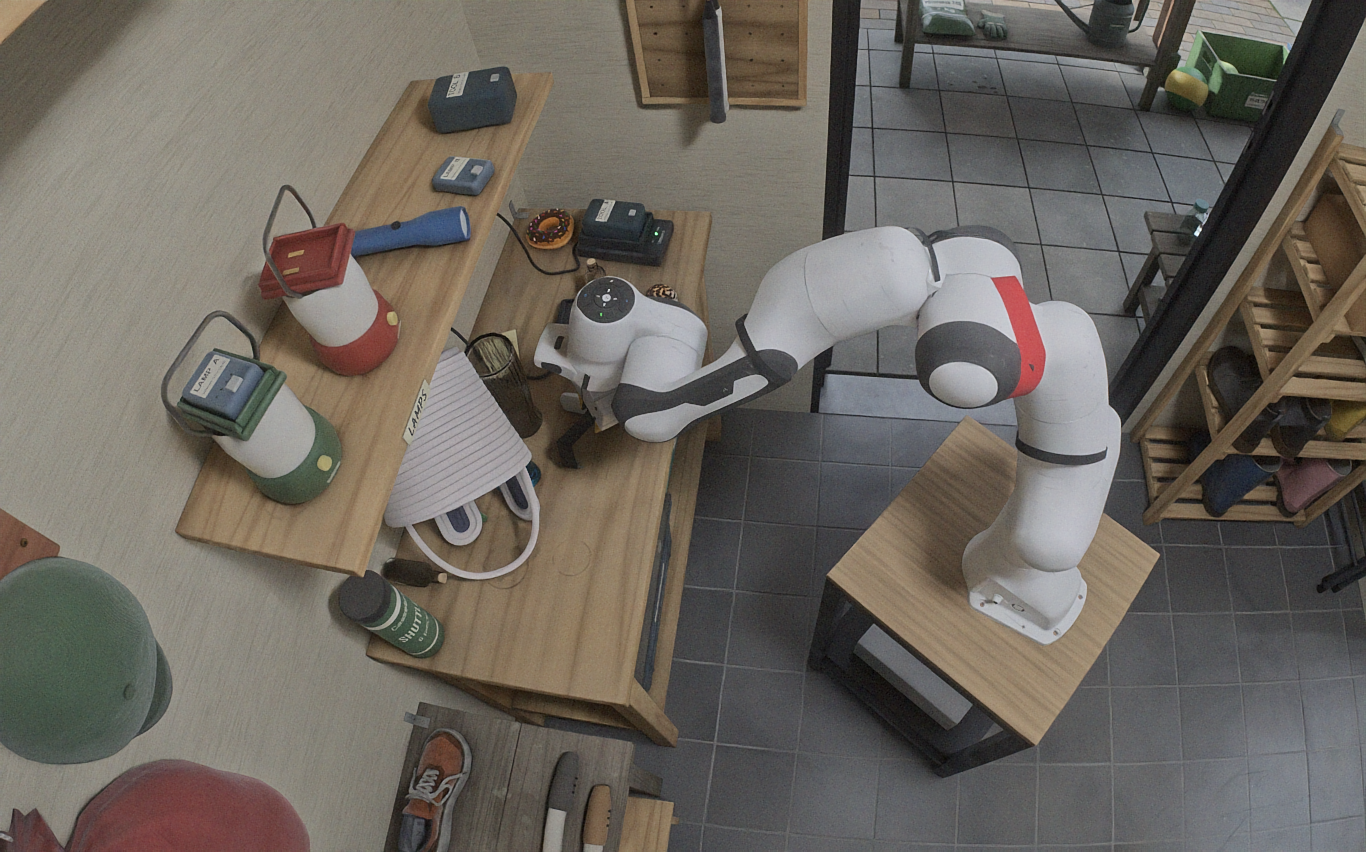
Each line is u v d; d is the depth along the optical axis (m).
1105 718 1.620
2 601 0.423
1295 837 1.342
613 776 1.146
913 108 2.969
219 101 0.708
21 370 0.498
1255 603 1.708
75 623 0.444
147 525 0.651
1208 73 2.778
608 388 1.040
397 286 0.842
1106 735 1.596
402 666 1.188
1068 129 2.831
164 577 0.673
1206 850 1.384
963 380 0.687
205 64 0.677
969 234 0.765
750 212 1.575
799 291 0.773
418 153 0.983
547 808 1.122
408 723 1.204
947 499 1.270
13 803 0.447
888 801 1.591
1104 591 1.140
